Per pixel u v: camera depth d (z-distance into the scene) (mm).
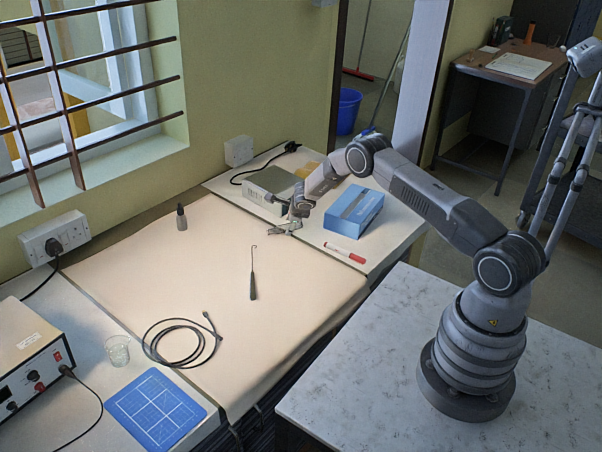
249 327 1186
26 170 1213
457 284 2469
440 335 980
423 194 923
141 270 1330
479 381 938
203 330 1171
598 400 1039
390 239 1499
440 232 914
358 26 4818
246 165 1823
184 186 1656
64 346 1004
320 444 961
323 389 1033
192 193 1653
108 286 1274
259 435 1313
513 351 903
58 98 1203
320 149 2245
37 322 1006
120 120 2964
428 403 1017
